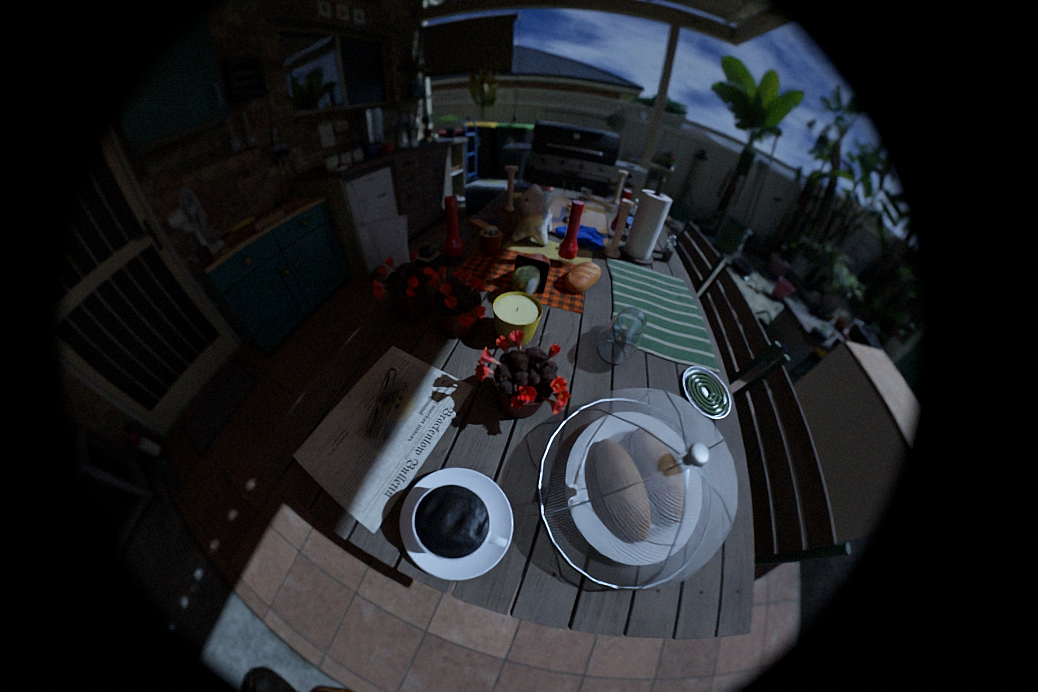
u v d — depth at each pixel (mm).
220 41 465
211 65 448
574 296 636
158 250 709
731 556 216
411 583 665
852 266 2153
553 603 218
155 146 464
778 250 3161
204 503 684
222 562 534
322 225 1449
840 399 482
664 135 3219
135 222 543
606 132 1831
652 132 1813
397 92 1952
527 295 523
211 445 898
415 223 2264
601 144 1796
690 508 273
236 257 950
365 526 276
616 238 762
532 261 610
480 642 523
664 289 687
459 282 508
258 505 762
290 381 1249
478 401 433
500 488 332
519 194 1246
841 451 423
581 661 450
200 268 814
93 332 422
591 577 236
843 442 425
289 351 1403
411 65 1770
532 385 361
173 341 902
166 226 716
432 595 640
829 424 512
